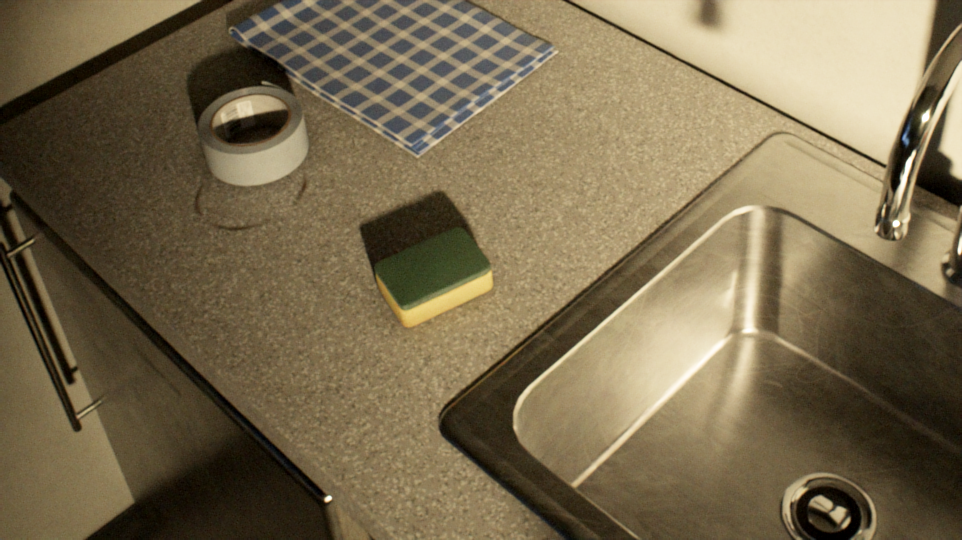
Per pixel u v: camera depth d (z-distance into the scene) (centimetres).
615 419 124.3
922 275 120.0
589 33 152.7
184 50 152.1
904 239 123.8
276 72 148.2
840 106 135.1
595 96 143.2
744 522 118.2
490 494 102.6
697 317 129.7
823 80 135.1
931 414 124.4
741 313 135.3
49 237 137.2
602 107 141.6
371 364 113.7
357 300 119.8
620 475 122.8
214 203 130.8
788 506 119.2
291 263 123.8
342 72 147.0
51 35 149.2
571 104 142.2
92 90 146.3
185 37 154.2
